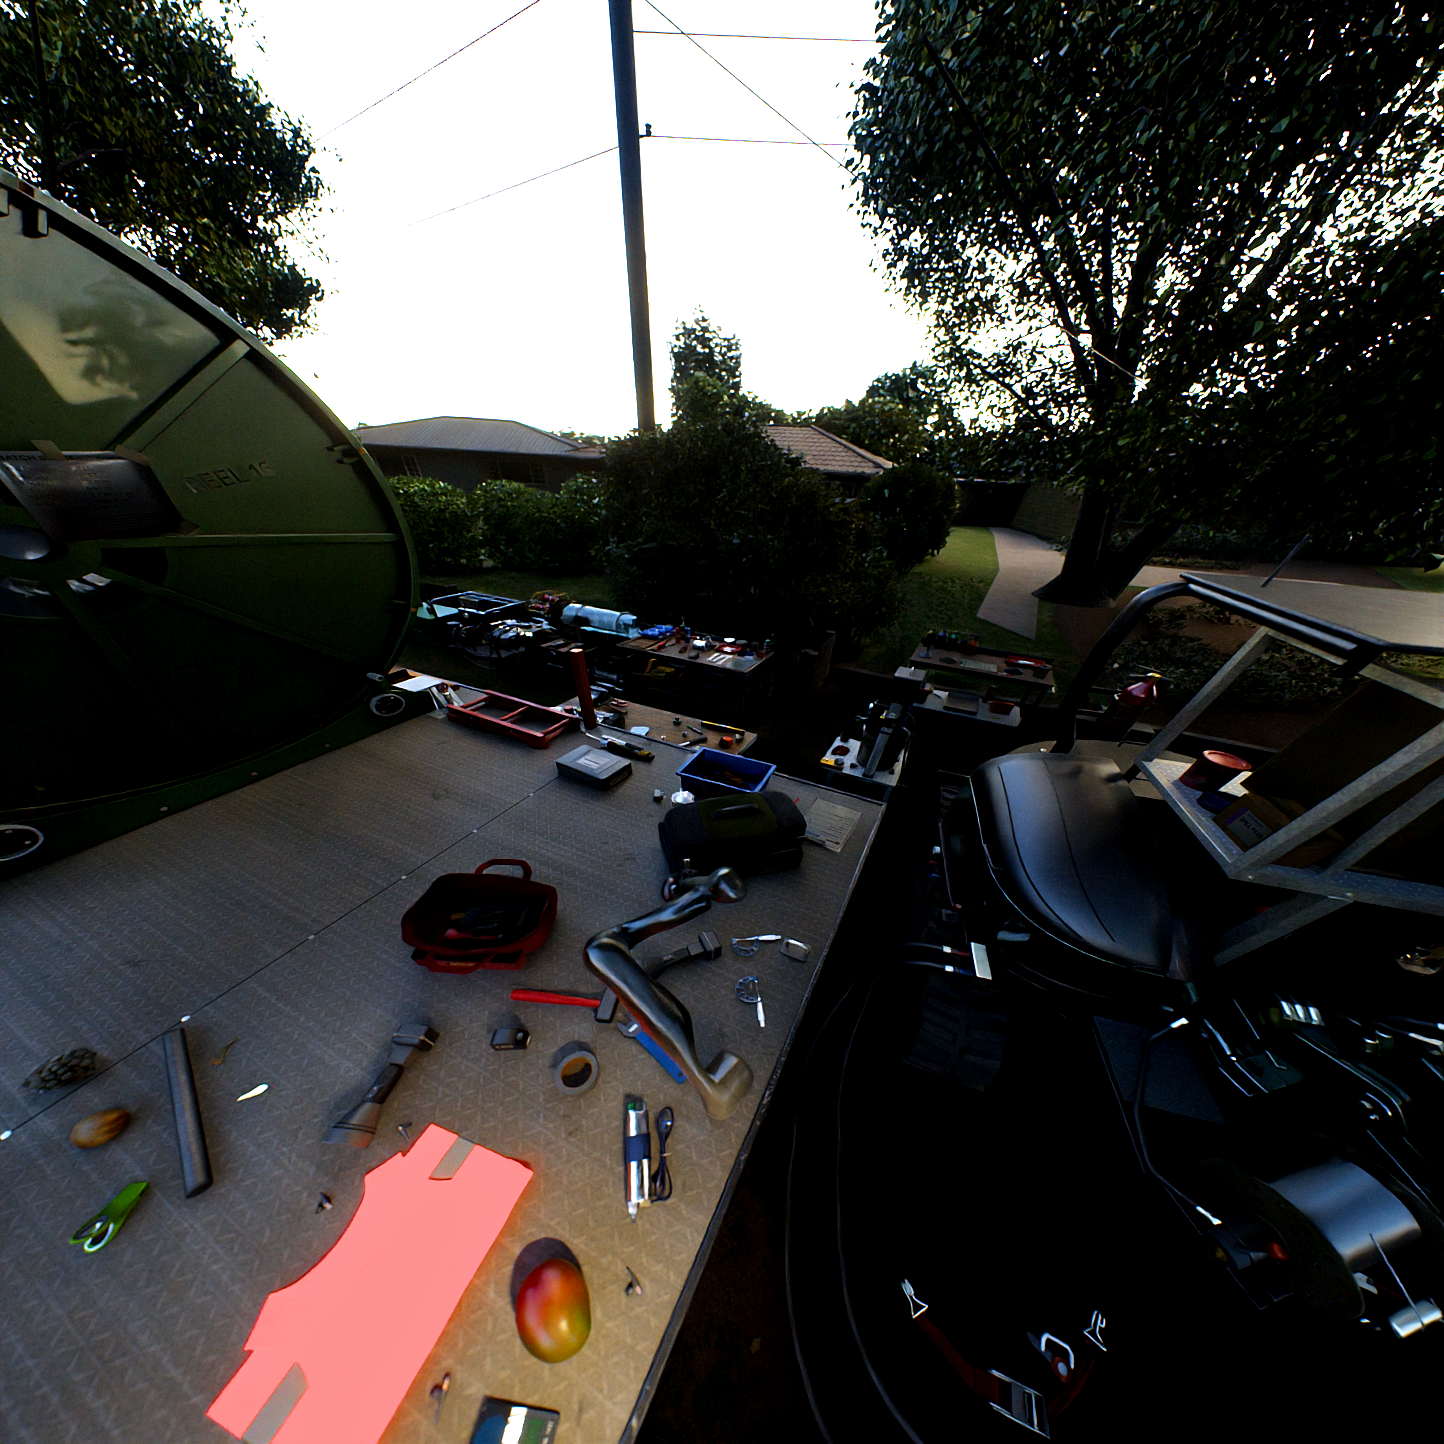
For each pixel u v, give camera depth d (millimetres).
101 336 1417
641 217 5508
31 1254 887
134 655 1724
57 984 1317
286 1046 1211
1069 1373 1217
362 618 2340
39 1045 1185
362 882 1675
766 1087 1185
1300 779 1538
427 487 8745
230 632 1930
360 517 2169
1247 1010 1561
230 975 1363
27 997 1283
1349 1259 1077
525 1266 905
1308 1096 1372
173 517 1638
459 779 2223
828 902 1701
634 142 5139
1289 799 1492
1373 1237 1100
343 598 2235
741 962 1479
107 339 1428
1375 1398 1299
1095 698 5451
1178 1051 1661
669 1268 912
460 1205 967
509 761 2372
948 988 1881
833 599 5528
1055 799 1875
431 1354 812
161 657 1786
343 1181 996
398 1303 853
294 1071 1164
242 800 2019
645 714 3194
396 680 2974
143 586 1644
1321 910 1408
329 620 2219
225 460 1734
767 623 6395
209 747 2014
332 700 2365
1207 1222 1247
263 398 1757
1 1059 1155
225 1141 1042
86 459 1441
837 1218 1555
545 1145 1064
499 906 1522
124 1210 936
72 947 1412
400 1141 1058
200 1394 767
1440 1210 1216
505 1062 1205
